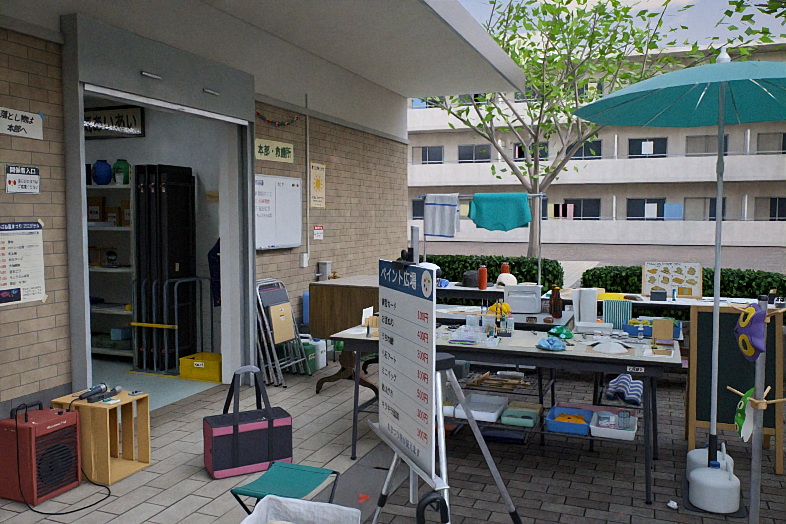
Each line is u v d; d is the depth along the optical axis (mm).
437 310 4407
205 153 6121
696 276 5458
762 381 1906
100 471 3389
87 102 6600
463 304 6522
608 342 3268
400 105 8497
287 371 5720
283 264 5915
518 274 6309
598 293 5688
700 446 3959
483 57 6248
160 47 4214
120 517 3018
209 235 6162
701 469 3178
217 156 6075
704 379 3732
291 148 5988
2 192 3355
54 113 3631
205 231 6176
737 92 3456
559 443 4009
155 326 5731
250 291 5286
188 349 6150
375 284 4945
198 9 4742
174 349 5931
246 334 5371
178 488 3340
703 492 3082
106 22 3959
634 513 3067
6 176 3369
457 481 3434
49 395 3648
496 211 6070
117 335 6220
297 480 2504
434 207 6300
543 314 4240
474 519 3004
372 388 4881
